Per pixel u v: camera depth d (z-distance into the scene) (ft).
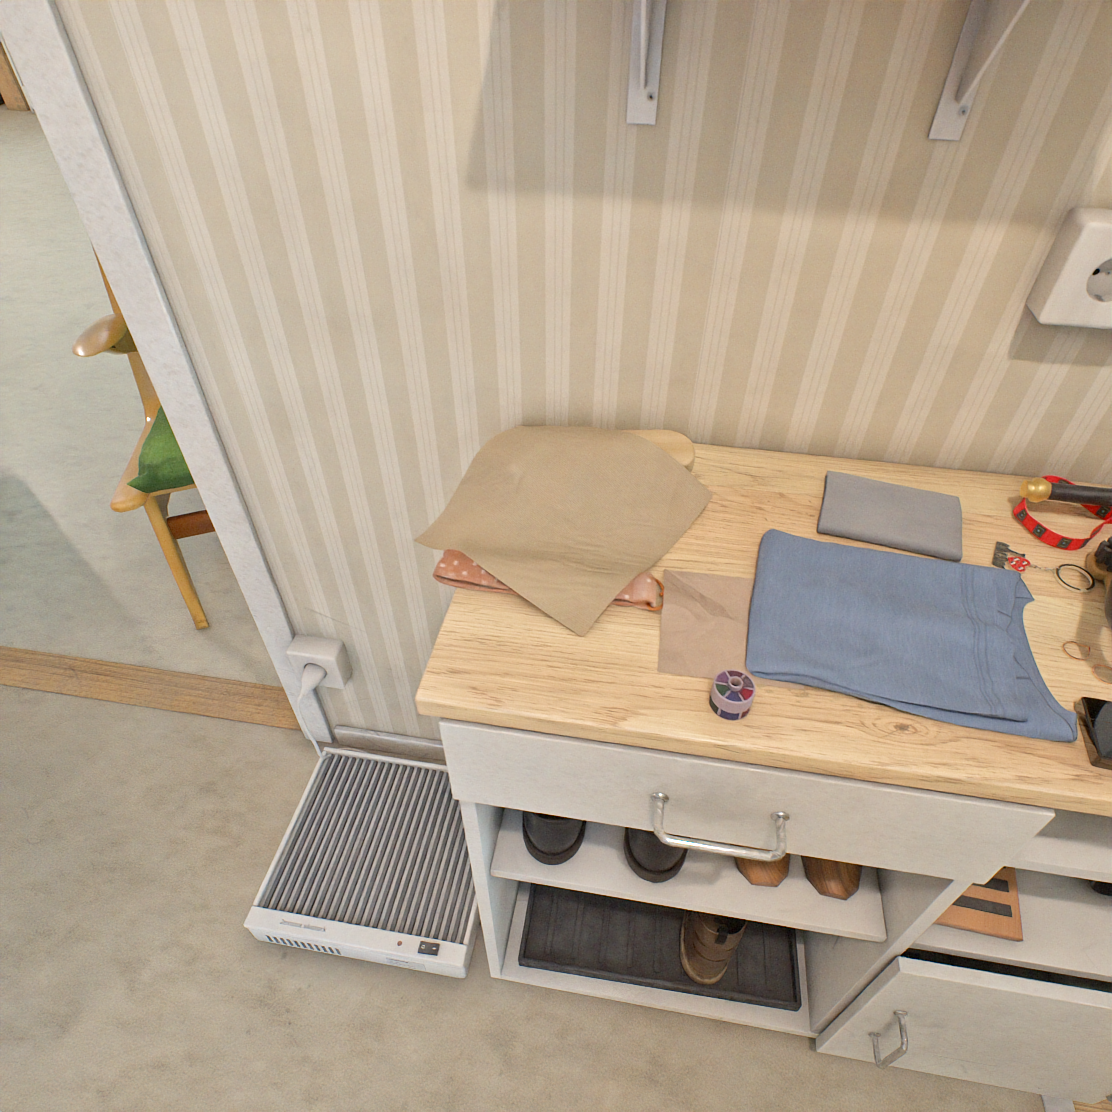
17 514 6.103
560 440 2.309
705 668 1.864
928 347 2.245
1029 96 1.778
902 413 2.411
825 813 1.833
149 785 4.313
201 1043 3.369
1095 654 1.915
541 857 2.622
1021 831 1.743
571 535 2.201
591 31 1.833
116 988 3.530
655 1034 3.413
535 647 1.913
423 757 4.467
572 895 3.650
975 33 1.703
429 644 3.720
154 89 2.097
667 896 2.598
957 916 2.503
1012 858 2.015
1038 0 1.656
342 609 3.637
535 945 3.478
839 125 1.884
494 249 2.256
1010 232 1.990
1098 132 1.805
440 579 2.055
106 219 2.357
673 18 1.787
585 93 1.928
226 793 4.281
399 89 1.994
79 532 5.946
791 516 2.315
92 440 6.901
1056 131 1.818
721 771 1.778
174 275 2.501
